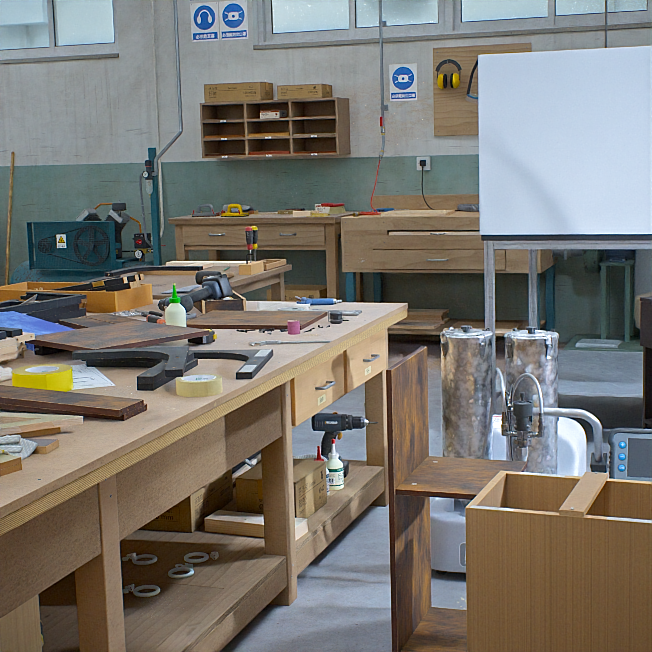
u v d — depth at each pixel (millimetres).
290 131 7863
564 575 2489
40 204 8821
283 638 3251
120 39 8422
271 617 3398
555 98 4942
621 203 4920
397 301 8067
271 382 3144
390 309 4237
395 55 7821
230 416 3055
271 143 8176
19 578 2177
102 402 2654
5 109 8795
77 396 2709
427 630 3238
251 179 8268
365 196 8028
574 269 7662
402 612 3119
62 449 2382
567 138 4951
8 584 2145
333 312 3930
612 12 7453
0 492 2093
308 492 3787
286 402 3414
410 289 8026
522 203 5050
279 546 3452
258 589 3257
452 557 3630
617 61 4842
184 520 3675
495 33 7586
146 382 2928
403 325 7533
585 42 7433
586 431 5432
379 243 7337
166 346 3585
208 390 2849
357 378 3993
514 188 5051
